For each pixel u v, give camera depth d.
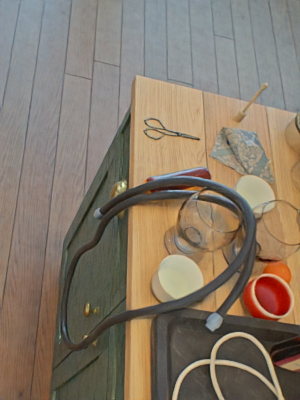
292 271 0.945
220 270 0.908
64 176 2.011
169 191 0.892
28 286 1.774
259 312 0.837
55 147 2.062
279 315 0.870
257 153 1.024
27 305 1.743
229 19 2.698
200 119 1.059
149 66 2.397
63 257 1.719
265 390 0.801
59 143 2.076
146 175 0.961
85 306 1.109
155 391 0.746
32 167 1.993
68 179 2.009
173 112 1.049
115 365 0.938
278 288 0.883
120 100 2.259
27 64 2.219
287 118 1.125
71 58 2.299
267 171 1.017
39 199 1.938
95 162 2.077
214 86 2.444
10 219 1.870
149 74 2.373
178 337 0.805
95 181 1.385
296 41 2.755
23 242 1.843
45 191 1.960
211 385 0.783
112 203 0.959
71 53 2.313
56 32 2.348
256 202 0.966
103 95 2.248
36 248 1.845
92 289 1.238
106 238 1.150
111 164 1.224
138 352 0.804
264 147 1.068
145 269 0.872
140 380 0.785
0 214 1.869
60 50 2.304
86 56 2.327
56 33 2.345
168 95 1.067
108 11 2.496
